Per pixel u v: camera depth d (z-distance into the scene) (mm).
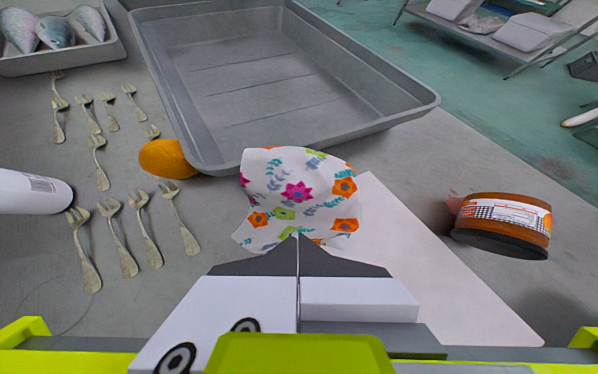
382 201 225
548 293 180
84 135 265
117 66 353
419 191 234
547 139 1378
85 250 189
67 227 200
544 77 1801
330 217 160
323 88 333
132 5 432
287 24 405
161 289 173
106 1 506
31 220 202
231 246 194
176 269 182
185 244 192
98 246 191
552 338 163
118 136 266
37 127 270
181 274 180
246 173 135
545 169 1237
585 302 177
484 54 1998
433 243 201
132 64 358
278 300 50
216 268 68
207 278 60
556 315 171
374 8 2564
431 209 222
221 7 363
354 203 151
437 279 184
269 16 405
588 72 1736
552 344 161
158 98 310
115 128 270
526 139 1372
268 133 275
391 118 199
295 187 135
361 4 2626
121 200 217
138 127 275
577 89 1714
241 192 226
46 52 305
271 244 158
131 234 198
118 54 353
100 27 389
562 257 198
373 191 231
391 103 277
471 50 2035
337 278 59
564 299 178
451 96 1610
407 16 2456
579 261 196
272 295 52
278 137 271
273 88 329
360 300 50
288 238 107
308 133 277
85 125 275
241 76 345
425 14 2039
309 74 353
